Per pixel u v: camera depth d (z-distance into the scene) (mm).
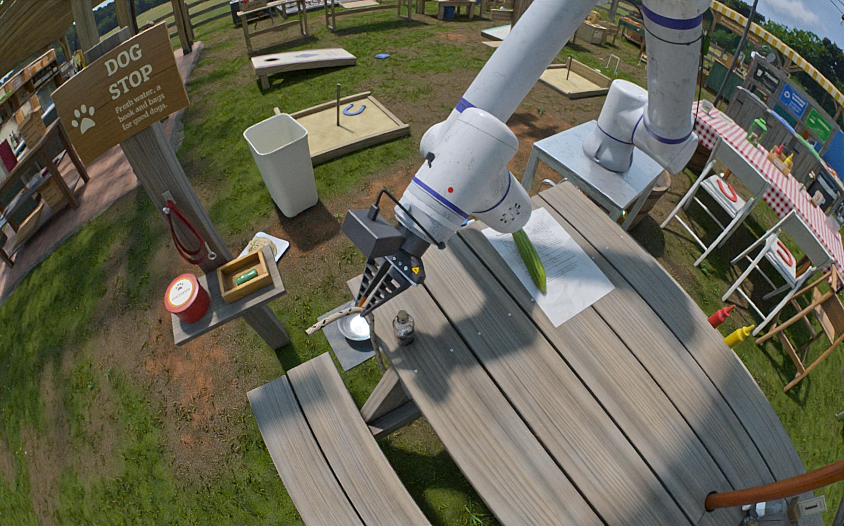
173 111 462
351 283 677
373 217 400
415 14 5495
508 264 733
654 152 805
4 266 1165
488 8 6276
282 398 771
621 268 748
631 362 594
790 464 366
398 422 803
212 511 812
